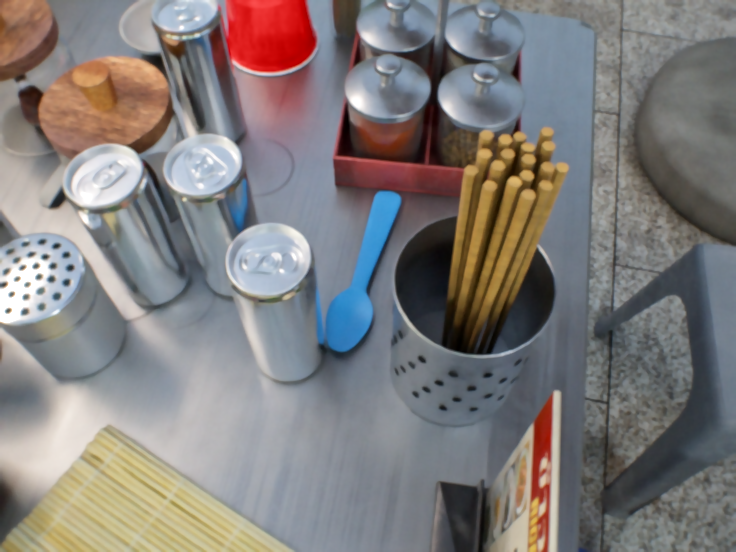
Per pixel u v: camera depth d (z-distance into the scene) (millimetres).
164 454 478
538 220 330
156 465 465
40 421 489
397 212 583
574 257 561
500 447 482
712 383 748
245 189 450
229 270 399
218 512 450
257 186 596
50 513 447
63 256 486
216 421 491
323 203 587
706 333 778
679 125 1186
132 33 666
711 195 1136
